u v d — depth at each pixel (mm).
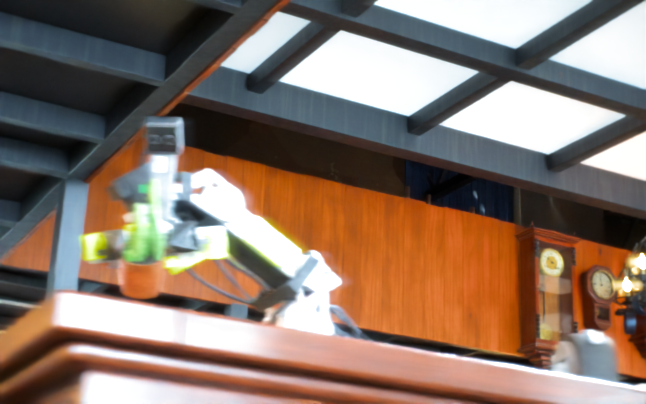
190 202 1542
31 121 4673
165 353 696
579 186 7326
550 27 5811
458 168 7002
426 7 5694
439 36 5815
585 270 8323
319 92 6596
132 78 4269
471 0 5618
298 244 7281
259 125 9827
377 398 754
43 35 4109
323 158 10038
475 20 5792
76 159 5102
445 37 5832
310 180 7448
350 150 10192
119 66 4216
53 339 678
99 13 4050
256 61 6280
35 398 770
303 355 723
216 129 9624
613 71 6234
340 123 6606
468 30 5887
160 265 1376
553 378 808
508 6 5657
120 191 1516
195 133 9523
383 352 750
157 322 684
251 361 711
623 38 5903
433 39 5792
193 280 6883
